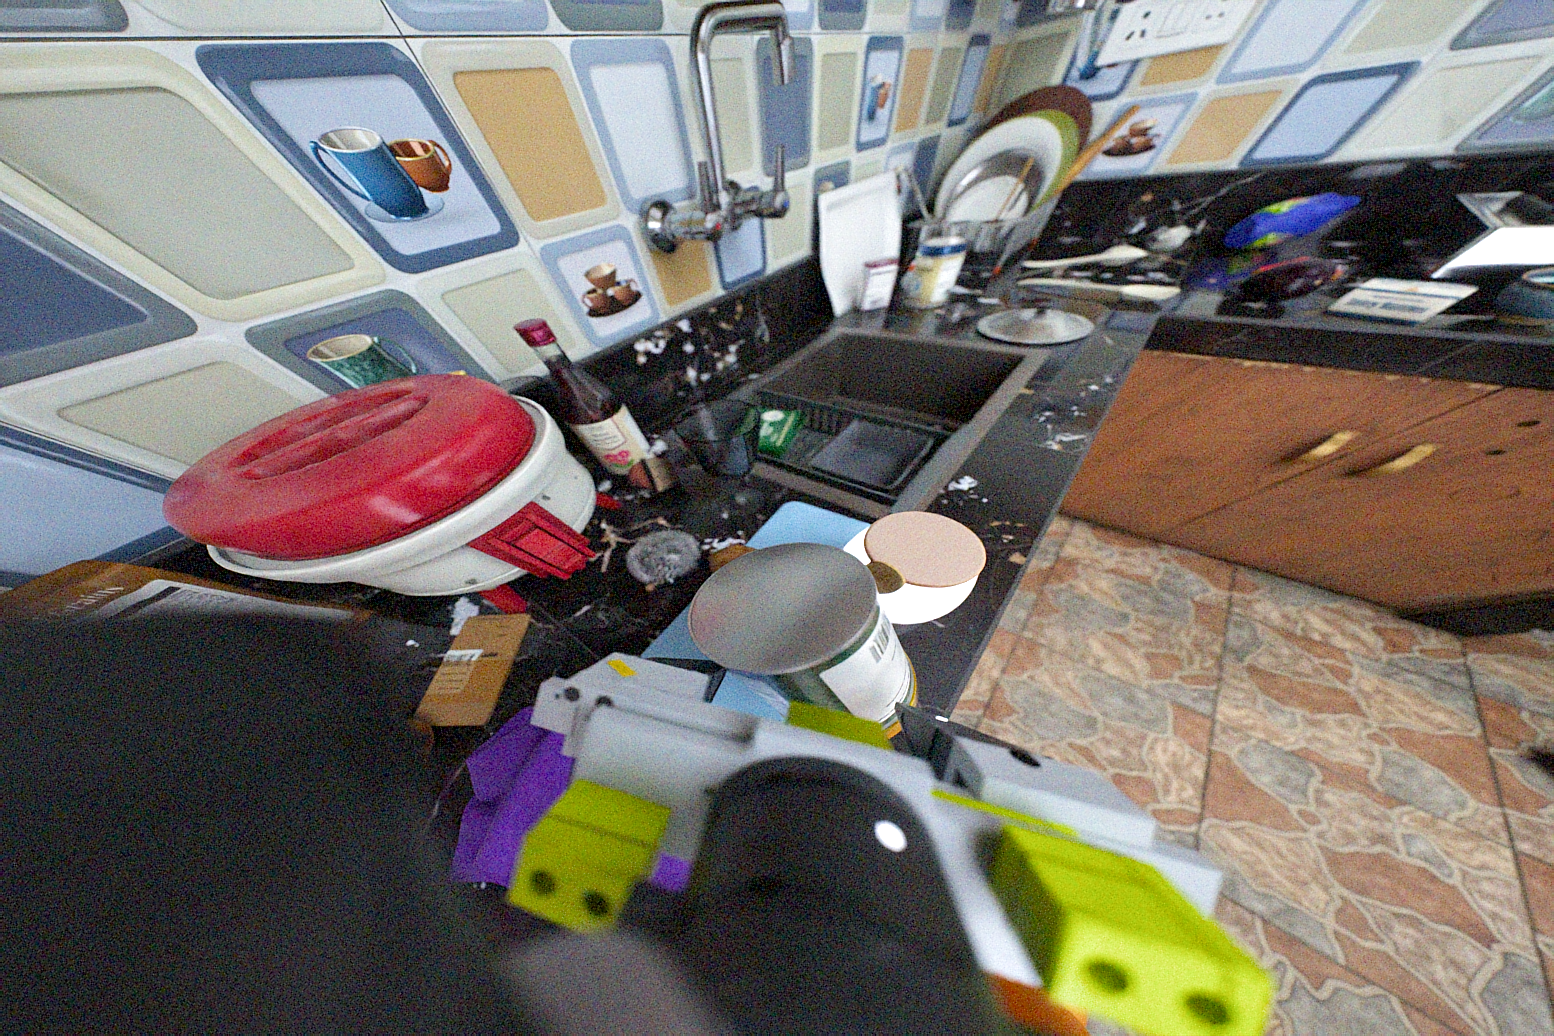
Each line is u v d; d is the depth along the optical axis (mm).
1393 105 664
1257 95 723
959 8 657
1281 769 721
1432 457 638
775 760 87
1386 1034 520
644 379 595
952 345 669
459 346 398
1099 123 847
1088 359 582
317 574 220
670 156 445
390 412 266
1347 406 642
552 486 306
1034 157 783
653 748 95
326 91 257
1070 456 440
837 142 626
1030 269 890
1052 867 69
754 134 508
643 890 63
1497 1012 521
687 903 61
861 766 85
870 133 672
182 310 264
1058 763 111
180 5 209
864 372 824
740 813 74
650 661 139
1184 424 796
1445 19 591
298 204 274
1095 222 970
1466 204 596
